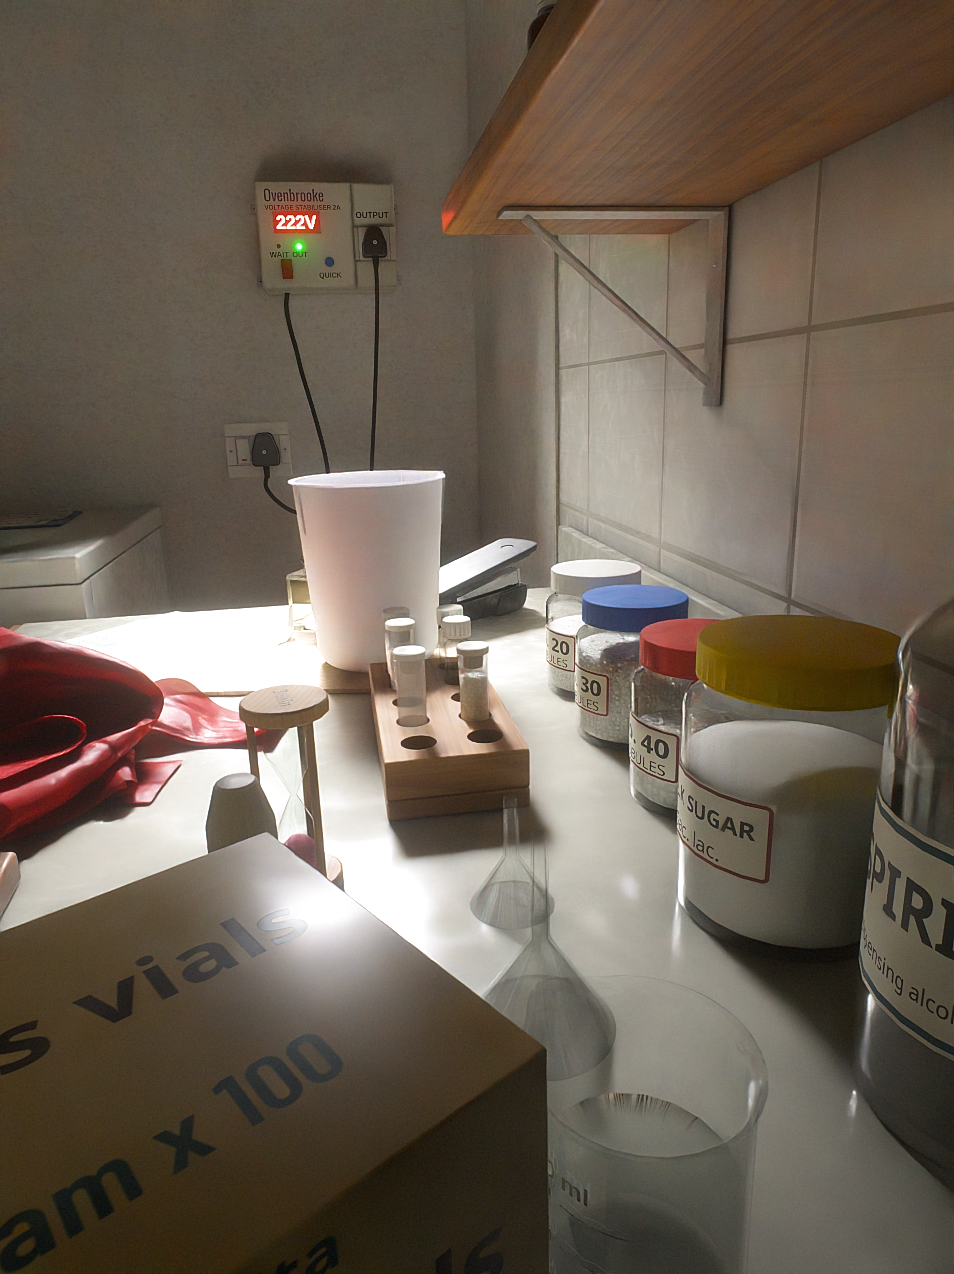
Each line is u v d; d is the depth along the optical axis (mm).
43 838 428
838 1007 293
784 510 485
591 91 315
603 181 448
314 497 612
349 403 1439
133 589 1141
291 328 1353
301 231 1273
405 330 1423
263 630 794
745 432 524
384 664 582
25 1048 149
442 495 658
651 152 397
